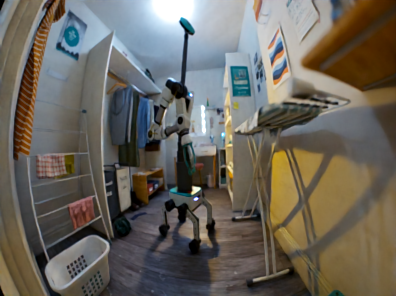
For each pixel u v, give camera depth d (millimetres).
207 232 1131
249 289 496
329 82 319
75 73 795
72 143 846
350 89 206
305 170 564
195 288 555
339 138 298
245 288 510
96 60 901
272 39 777
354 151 214
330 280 208
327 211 349
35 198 335
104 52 882
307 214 507
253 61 1336
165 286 554
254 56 1264
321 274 277
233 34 1734
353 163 218
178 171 1075
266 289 459
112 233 890
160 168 2394
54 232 466
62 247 472
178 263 753
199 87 2843
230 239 990
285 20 535
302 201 573
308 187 526
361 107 164
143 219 1333
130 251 792
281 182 873
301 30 416
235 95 1477
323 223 363
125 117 1357
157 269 677
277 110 390
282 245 724
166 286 555
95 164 893
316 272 313
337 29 70
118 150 1592
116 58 1168
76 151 902
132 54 1918
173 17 1370
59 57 530
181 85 955
